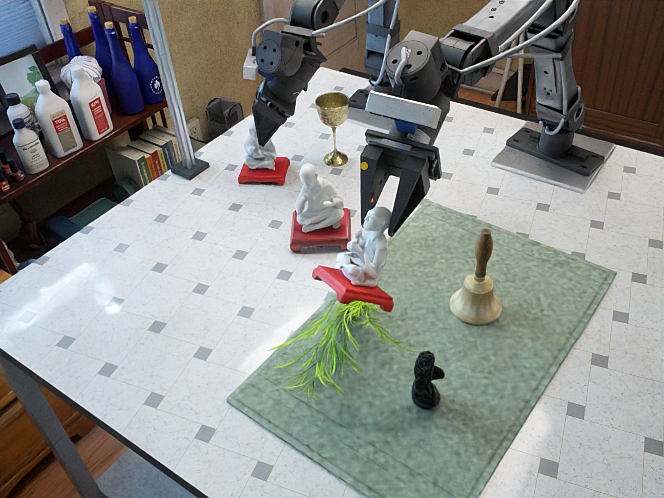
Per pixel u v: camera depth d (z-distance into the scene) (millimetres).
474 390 903
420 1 3237
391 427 865
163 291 1093
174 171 1356
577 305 1014
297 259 1137
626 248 1114
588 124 2444
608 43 2234
